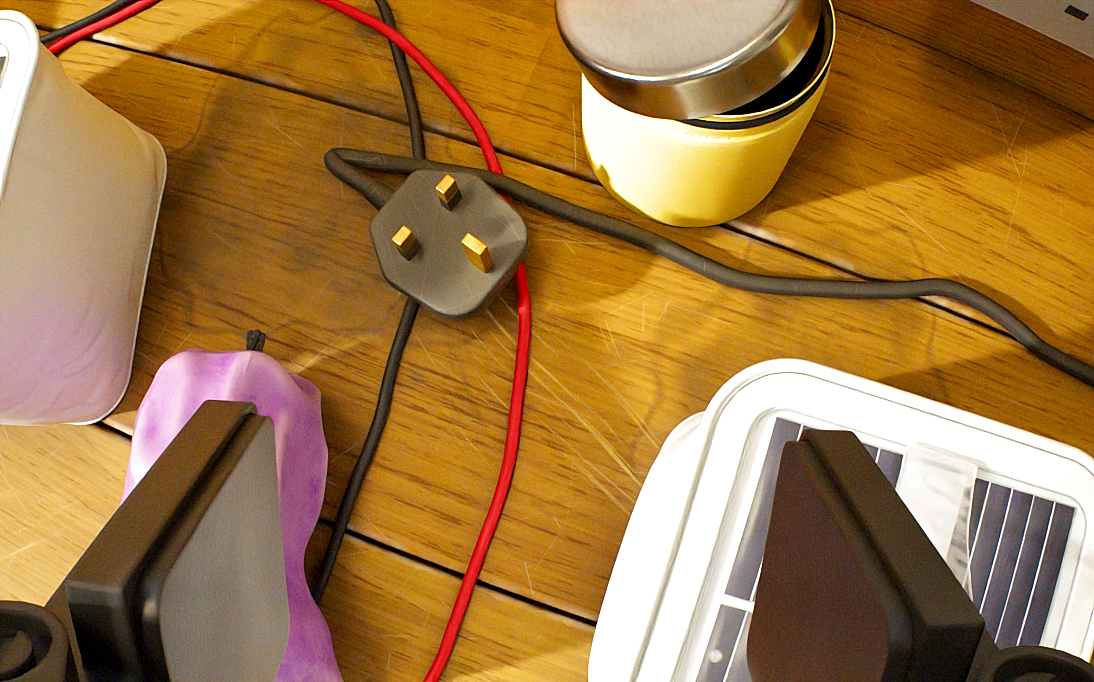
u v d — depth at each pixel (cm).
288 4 38.1
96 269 30.9
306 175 36.6
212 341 35.5
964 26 34.3
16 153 25.7
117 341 33.4
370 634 33.5
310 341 35.4
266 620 9.7
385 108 37.0
